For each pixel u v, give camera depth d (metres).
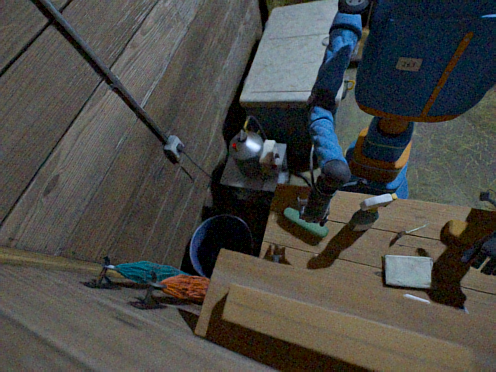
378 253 0.821
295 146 1.795
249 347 0.396
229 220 1.521
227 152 1.925
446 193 1.613
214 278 0.465
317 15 1.654
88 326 0.320
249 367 0.356
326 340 0.335
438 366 0.292
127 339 0.317
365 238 0.854
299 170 2.012
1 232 0.624
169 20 1.093
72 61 0.728
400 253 0.802
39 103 0.663
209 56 1.461
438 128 1.838
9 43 0.586
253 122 1.670
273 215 0.991
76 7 0.717
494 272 0.617
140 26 0.956
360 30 0.698
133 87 0.956
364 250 0.837
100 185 0.882
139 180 1.059
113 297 0.524
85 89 0.777
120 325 0.362
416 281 0.739
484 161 1.638
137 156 1.028
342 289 0.396
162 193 1.223
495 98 1.819
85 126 0.794
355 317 0.338
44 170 0.698
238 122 2.055
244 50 1.957
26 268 0.551
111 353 0.264
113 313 0.411
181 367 0.282
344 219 0.904
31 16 0.619
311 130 0.697
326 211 0.684
